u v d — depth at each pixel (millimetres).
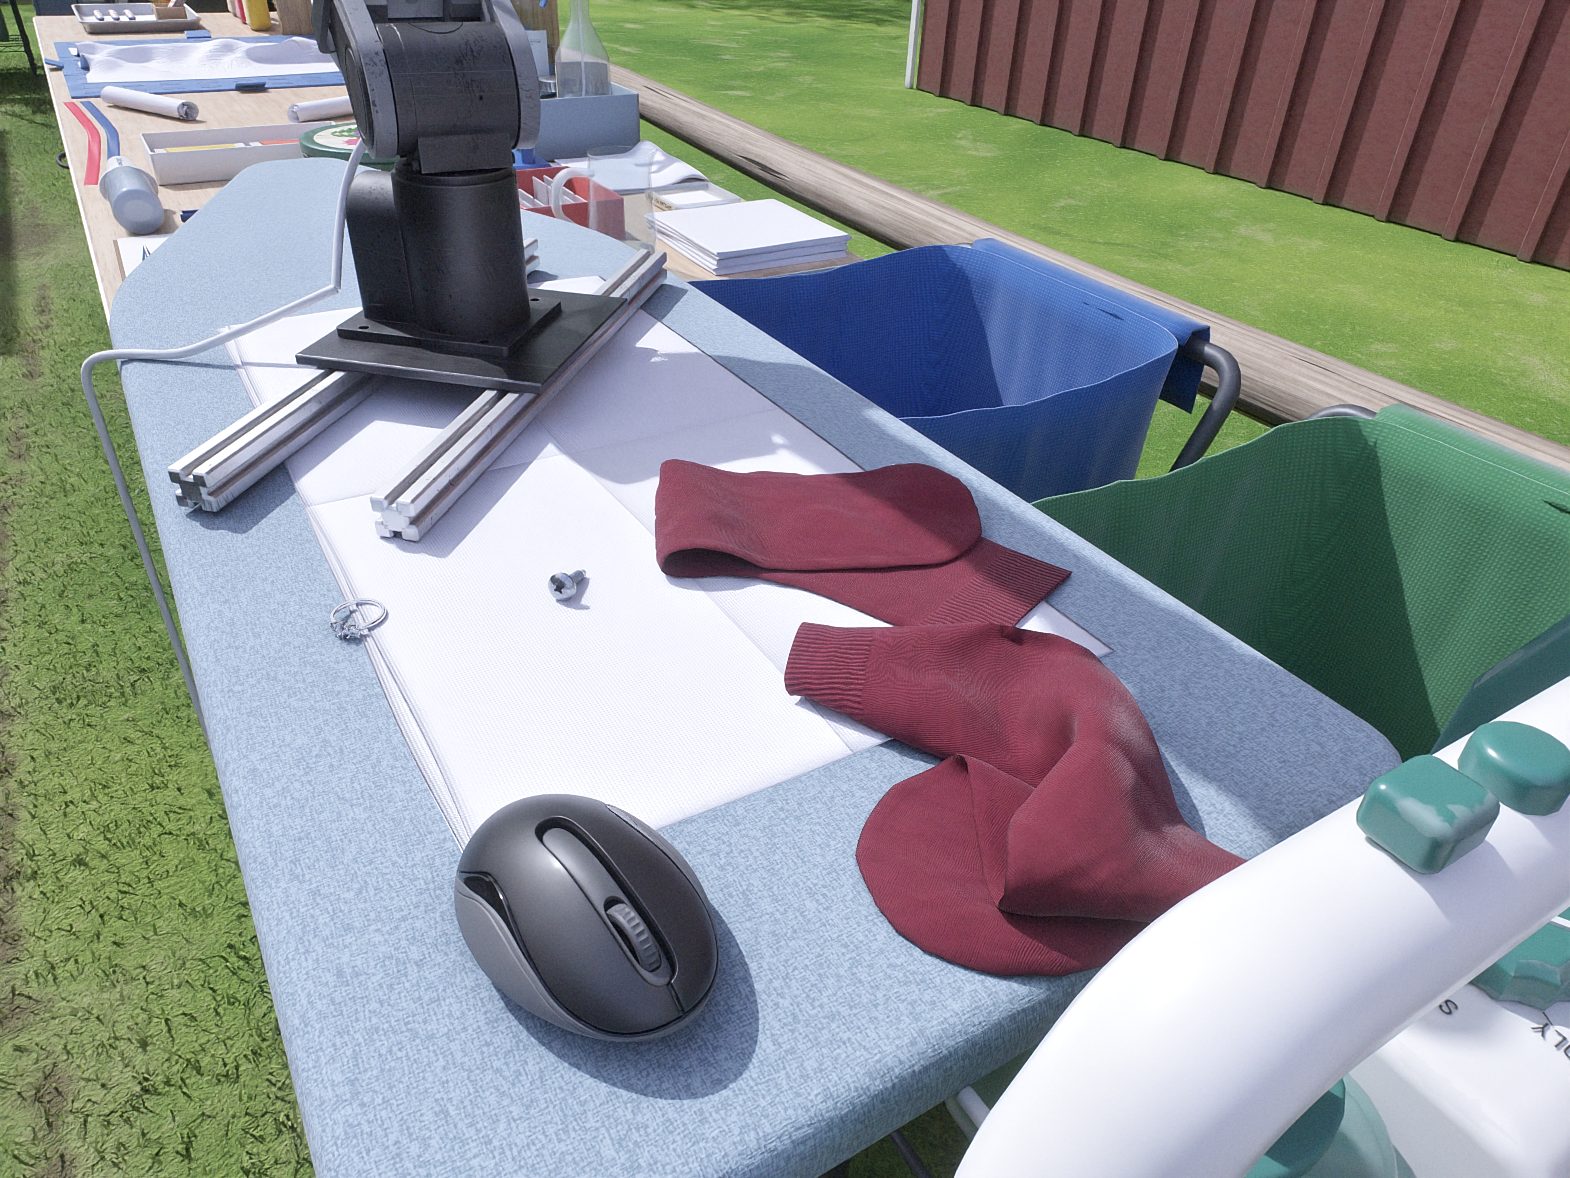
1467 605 780
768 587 448
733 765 358
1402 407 816
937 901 309
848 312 1132
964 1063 283
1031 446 868
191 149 1430
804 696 389
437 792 344
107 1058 1196
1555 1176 204
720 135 1769
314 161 1027
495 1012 281
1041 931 302
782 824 340
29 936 1324
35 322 2981
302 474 511
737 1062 272
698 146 1861
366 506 489
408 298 585
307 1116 262
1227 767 370
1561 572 725
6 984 1268
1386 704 850
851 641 396
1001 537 493
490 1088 263
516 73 528
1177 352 971
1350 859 163
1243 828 346
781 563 455
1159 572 801
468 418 522
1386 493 812
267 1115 1150
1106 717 328
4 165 4340
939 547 471
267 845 325
